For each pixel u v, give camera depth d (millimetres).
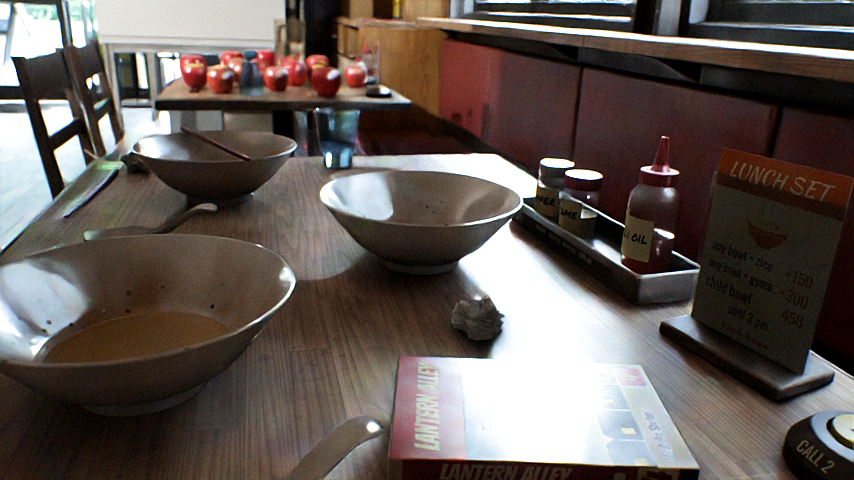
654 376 490
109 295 497
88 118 2179
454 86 2720
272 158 818
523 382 442
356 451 393
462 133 2762
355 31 3293
